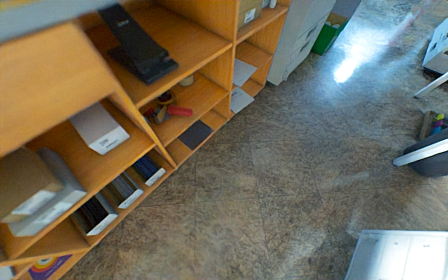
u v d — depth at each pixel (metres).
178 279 0.768
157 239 0.844
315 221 0.917
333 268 0.813
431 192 1.029
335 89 1.469
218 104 1.073
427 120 1.284
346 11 1.723
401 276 0.552
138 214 0.898
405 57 1.770
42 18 0.233
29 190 0.448
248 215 0.918
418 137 1.239
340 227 0.907
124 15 0.484
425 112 1.373
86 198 0.546
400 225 0.925
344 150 1.155
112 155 0.621
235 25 0.603
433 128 1.274
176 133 0.751
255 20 0.765
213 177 1.019
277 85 1.351
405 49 1.850
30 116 0.290
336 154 1.137
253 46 1.128
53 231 0.654
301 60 1.494
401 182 1.054
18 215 0.439
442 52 1.465
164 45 0.627
